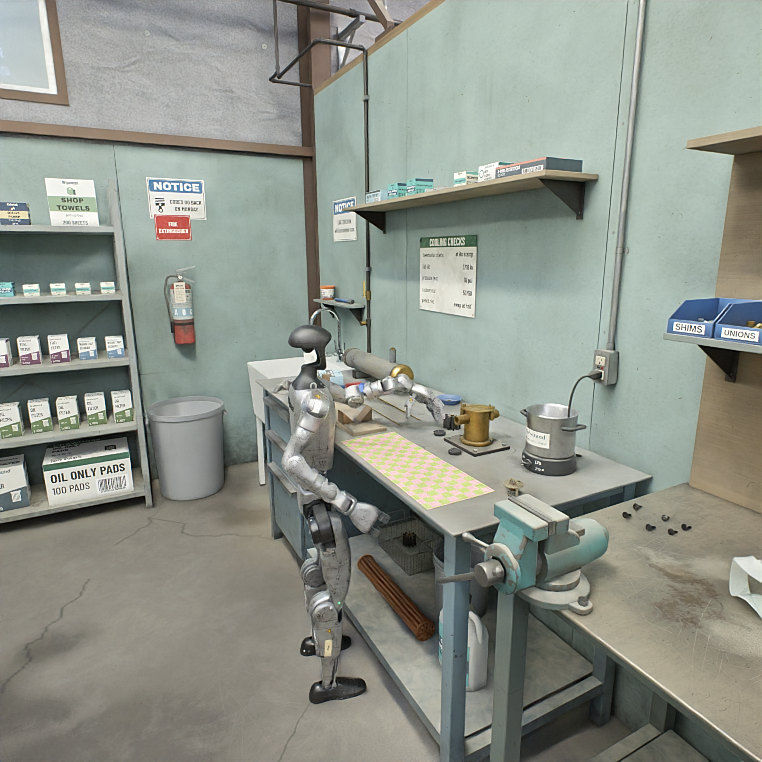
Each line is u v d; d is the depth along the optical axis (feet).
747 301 4.156
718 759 4.911
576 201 5.521
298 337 5.503
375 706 6.114
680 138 4.577
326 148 11.223
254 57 11.572
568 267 5.823
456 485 4.975
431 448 5.931
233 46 11.316
